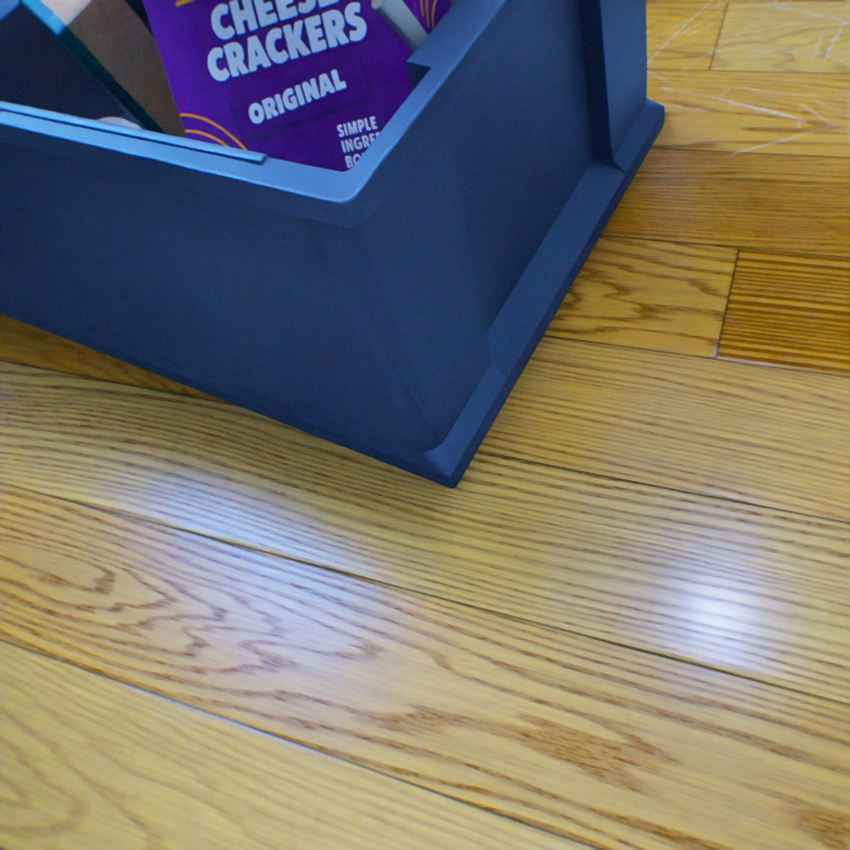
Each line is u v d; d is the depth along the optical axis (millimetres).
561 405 449
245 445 479
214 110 455
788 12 597
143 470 484
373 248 314
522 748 356
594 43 450
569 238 493
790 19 592
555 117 452
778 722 341
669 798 334
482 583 402
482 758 357
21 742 405
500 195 422
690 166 530
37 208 404
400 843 345
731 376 437
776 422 417
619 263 497
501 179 418
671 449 421
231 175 290
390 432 419
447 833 343
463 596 400
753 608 368
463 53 302
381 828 350
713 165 527
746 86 562
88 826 376
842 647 352
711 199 511
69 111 663
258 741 381
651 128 537
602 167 518
